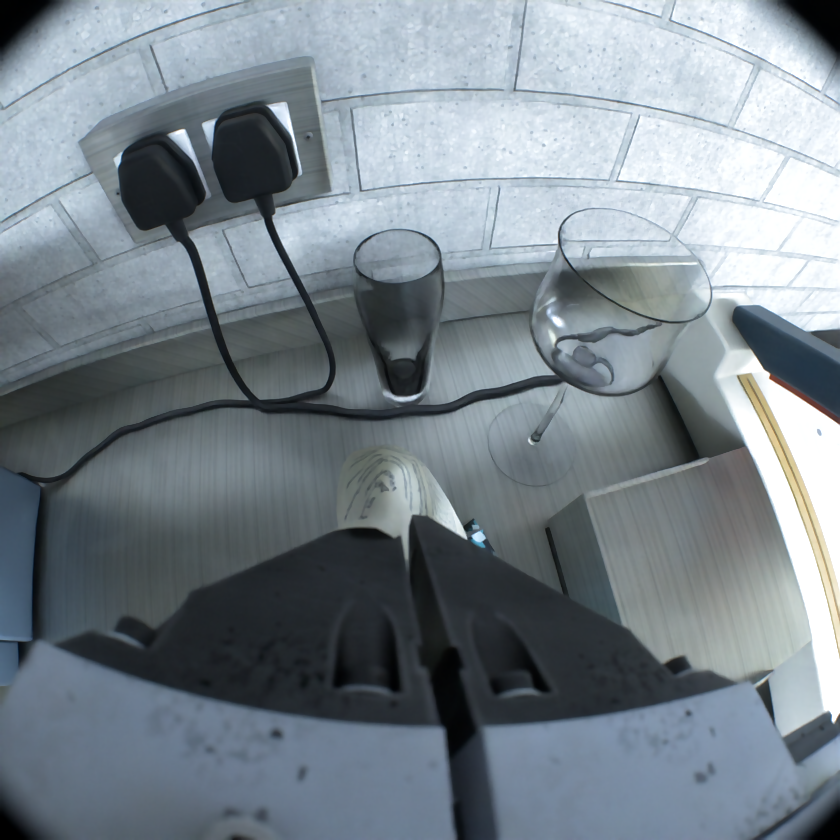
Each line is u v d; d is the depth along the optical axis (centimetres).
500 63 18.7
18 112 11.9
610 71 19.1
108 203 20.7
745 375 28.8
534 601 6.1
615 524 23.7
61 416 35.9
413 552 8.6
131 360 33.6
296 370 37.8
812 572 21.0
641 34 16.1
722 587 21.4
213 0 11.8
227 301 33.0
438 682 5.1
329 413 35.6
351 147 23.0
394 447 19.1
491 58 18.4
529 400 36.2
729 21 13.6
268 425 35.2
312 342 38.7
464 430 34.8
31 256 21.1
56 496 31.7
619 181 28.4
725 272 41.2
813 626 19.1
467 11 15.3
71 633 25.8
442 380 37.1
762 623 20.0
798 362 21.3
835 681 16.8
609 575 21.6
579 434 34.6
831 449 38.8
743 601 20.8
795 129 21.1
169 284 29.2
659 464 33.2
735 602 20.9
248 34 14.3
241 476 33.0
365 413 34.9
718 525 23.3
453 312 39.0
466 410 35.7
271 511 31.7
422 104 21.0
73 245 22.3
